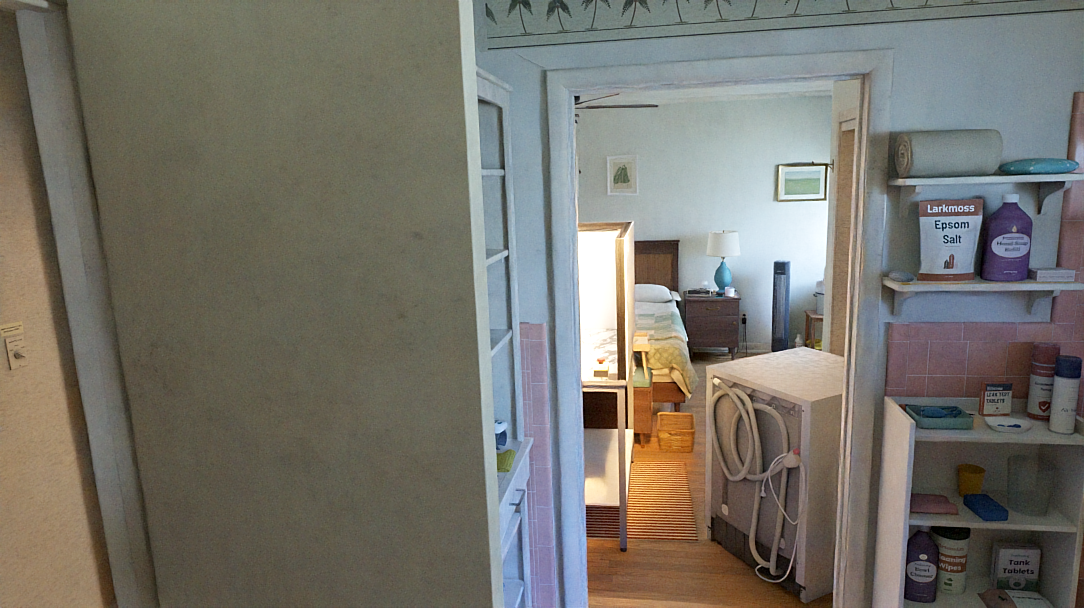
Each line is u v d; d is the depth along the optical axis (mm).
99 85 958
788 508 2820
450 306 834
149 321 1011
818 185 6329
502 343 2145
